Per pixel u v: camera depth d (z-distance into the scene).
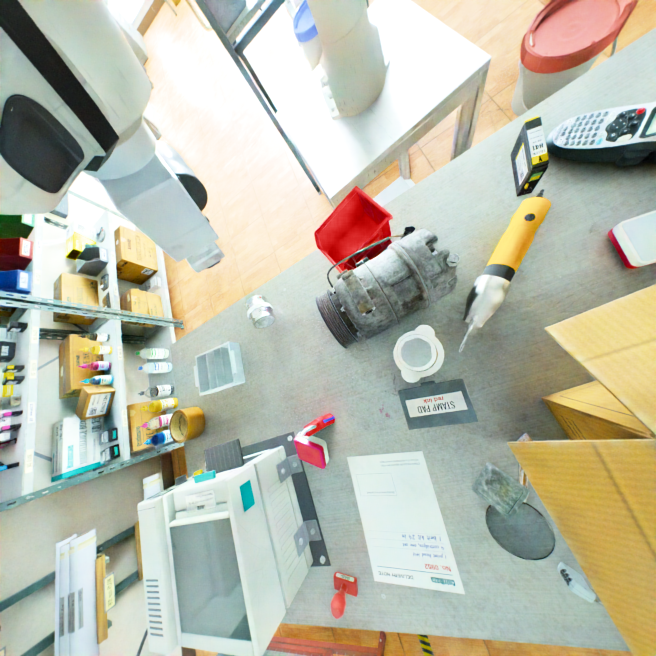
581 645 0.276
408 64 0.531
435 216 0.412
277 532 0.386
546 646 0.854
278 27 2.006
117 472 1.621
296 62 1.849
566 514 0.214
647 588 0.179
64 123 0.095
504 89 1.145
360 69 0.500
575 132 0.319
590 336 0.203
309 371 0.490
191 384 0.658
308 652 1.123
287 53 1.911
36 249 1.404
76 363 1.483
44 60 0.083
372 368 0.430
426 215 0.420
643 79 0.312
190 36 2.730
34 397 1.153
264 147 1.898
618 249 0.299
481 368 0.354
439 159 1.247
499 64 1.169
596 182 0.321
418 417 0.372
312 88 0.658
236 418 0.566
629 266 0.292
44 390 1.482
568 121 0.324
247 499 0.363
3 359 1.290
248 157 1.974
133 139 0.132
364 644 1.125
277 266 1.676
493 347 0.351
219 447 0.456
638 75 0.315
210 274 2.013
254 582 0.321
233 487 0.352
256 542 0.347
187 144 2.458
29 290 1.313
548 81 0.924
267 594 0.329
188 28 2.778
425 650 1.013
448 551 0.344
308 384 0.487
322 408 0.466
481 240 0.375
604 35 0.793
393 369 0.413
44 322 1.615
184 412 0.586
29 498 1.018
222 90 2.281
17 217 1.486
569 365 0.310
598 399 0.245
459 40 0.484
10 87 0.080
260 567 0.337
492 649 0.918
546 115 0.356
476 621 0.321
